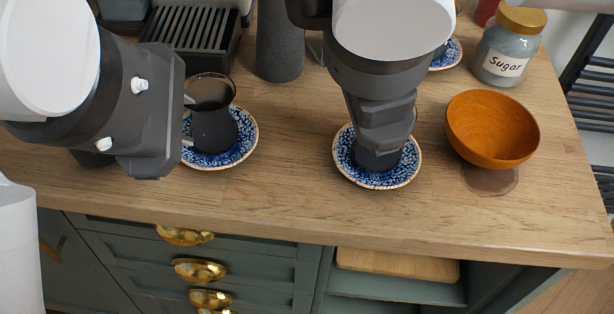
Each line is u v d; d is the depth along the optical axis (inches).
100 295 38.66
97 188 20.11
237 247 25.81
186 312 38.99
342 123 23.12
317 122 23.11
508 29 22.62
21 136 10.05
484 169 21.49
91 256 30.20
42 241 25.24
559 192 20.75
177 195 20.04
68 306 42.70
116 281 34.06
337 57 12.47
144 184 20.35
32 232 8.78
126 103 11.08
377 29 9.02
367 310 45.87
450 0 8.29
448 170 21.41
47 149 21.43
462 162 21.75
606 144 48.71
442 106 24.16
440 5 8.13
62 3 7.52
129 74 11.06
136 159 14.69
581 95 43.53
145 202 19.74
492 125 22.50
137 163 14.66
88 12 8.24
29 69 6.94
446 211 19.94
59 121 9.71
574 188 20.93
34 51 7.01
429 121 23.41
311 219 19.50
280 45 22.84
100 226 25.98
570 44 38.95
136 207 19.67
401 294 33.03
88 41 8.34
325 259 27.53
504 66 23.89
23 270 8.47
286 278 29.53
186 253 27.46
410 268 33.47
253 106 23.69
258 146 21.98
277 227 19.49
